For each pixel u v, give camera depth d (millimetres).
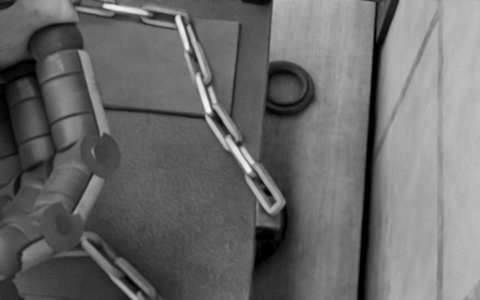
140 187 540
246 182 552
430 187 484
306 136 709
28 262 328
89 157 367
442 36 520
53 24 385
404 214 547
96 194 364
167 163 553
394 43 711
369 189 717
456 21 487
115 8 605
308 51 763
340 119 723
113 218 525
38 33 384
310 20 786
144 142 561
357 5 804
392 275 554
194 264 514
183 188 544
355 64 761
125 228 522
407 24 660
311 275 635
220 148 565
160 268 510
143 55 597
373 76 811
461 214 407
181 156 558
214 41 612
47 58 379
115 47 598
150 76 587
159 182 544
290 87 737
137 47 601
